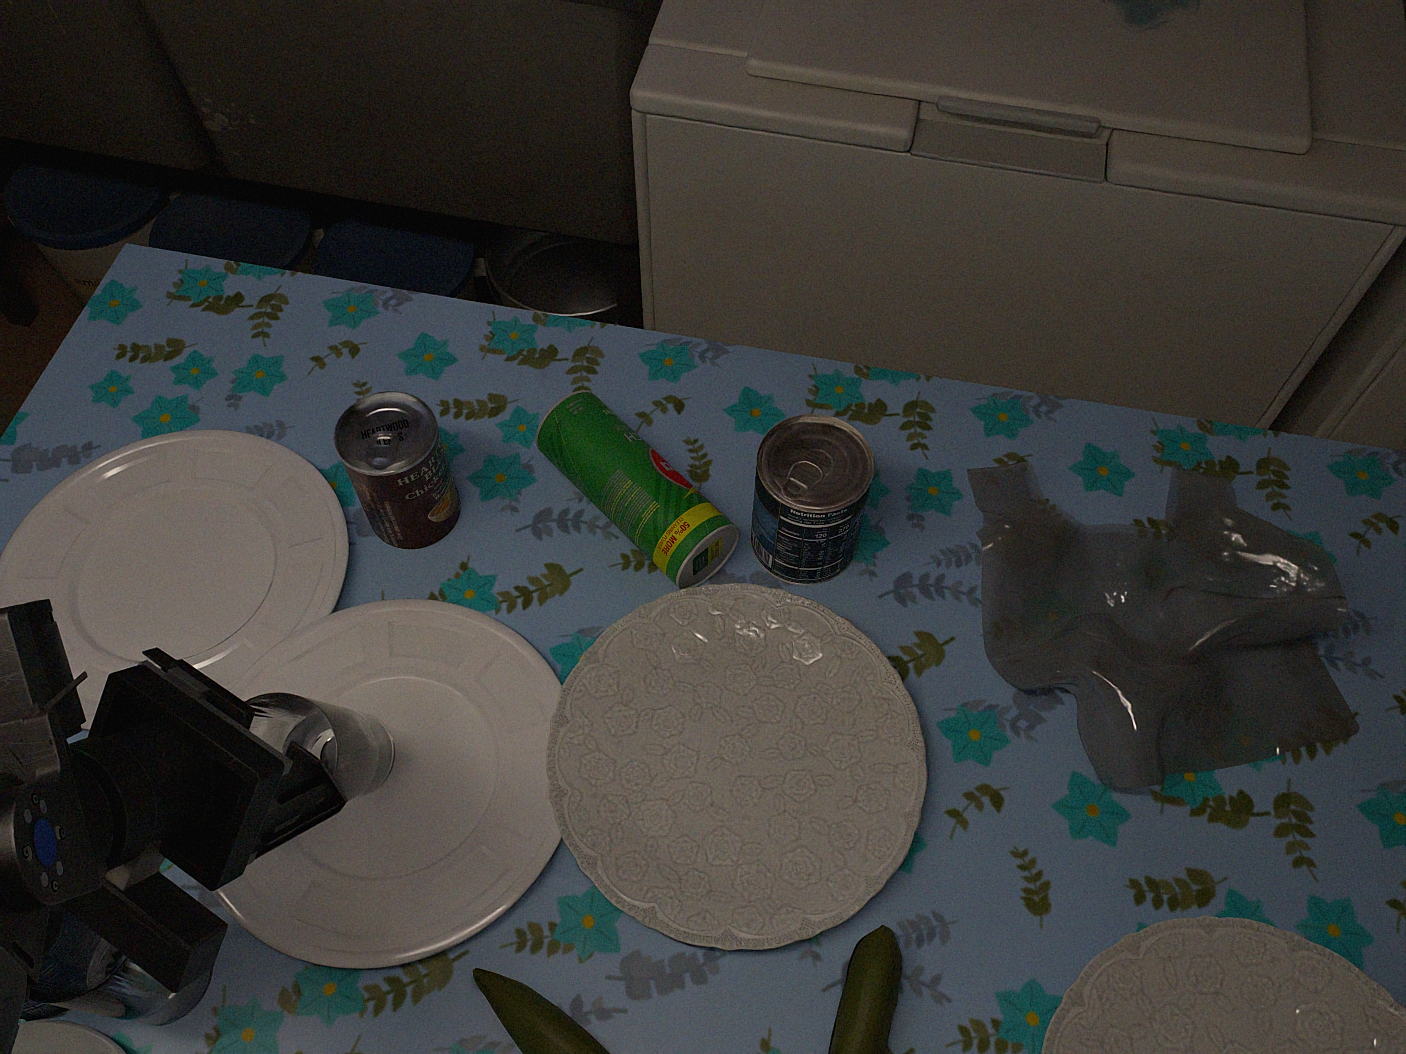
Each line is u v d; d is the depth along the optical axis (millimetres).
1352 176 1002
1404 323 1070
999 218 1090
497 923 804
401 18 1297
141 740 559
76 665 885
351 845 821
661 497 907
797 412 1033
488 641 893
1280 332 1134
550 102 1352
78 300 2052
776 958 794
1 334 2080
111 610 918
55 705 507
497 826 825
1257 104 1021
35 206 1905
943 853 832
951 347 1250
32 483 987
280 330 1076
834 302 1230
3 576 919
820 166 1084
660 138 1097
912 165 1060
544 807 830
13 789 439
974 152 1045
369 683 884
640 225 1198
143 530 955
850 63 1047
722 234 1183
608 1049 764
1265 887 822
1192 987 776
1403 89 1060
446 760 855
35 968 436
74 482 965
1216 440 1021
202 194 1924
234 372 1051
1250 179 1001
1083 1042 753
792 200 1125
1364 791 859
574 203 1486
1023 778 861
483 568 948
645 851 816
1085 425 1028
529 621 924
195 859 591
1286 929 808
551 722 852
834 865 812
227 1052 762
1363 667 910
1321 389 1224
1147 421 1031
